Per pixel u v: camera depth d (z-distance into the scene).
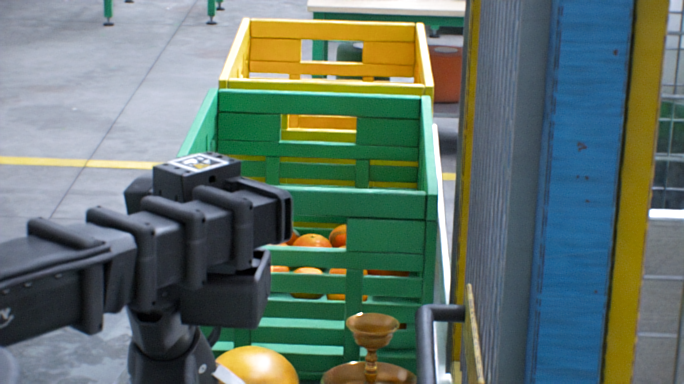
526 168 1.099
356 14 5.335
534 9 1.062
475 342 1.511
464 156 1.840
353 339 1.934
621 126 1.037
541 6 1.061
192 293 1.022
